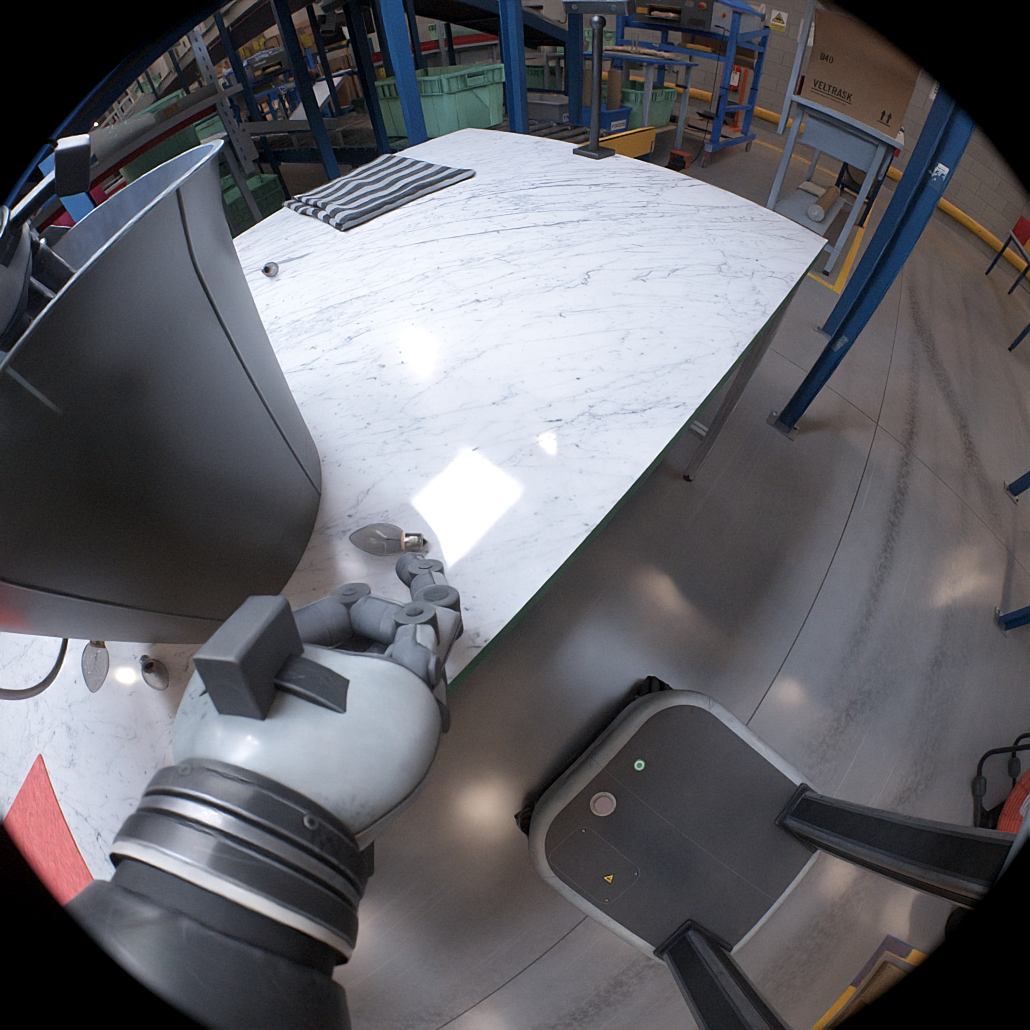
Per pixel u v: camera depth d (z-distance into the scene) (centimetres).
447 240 44.8
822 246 44.4
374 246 46.0
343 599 15.2
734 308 36.9
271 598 10.0
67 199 33.3
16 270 7.2
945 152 32.5
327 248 47.5
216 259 13.1
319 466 30.1
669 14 138.5
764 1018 21.1
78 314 6.7
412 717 10.2
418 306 38.8
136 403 10.5
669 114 204.4
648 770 64.0
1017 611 76.5
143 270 8.6
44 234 13.0
